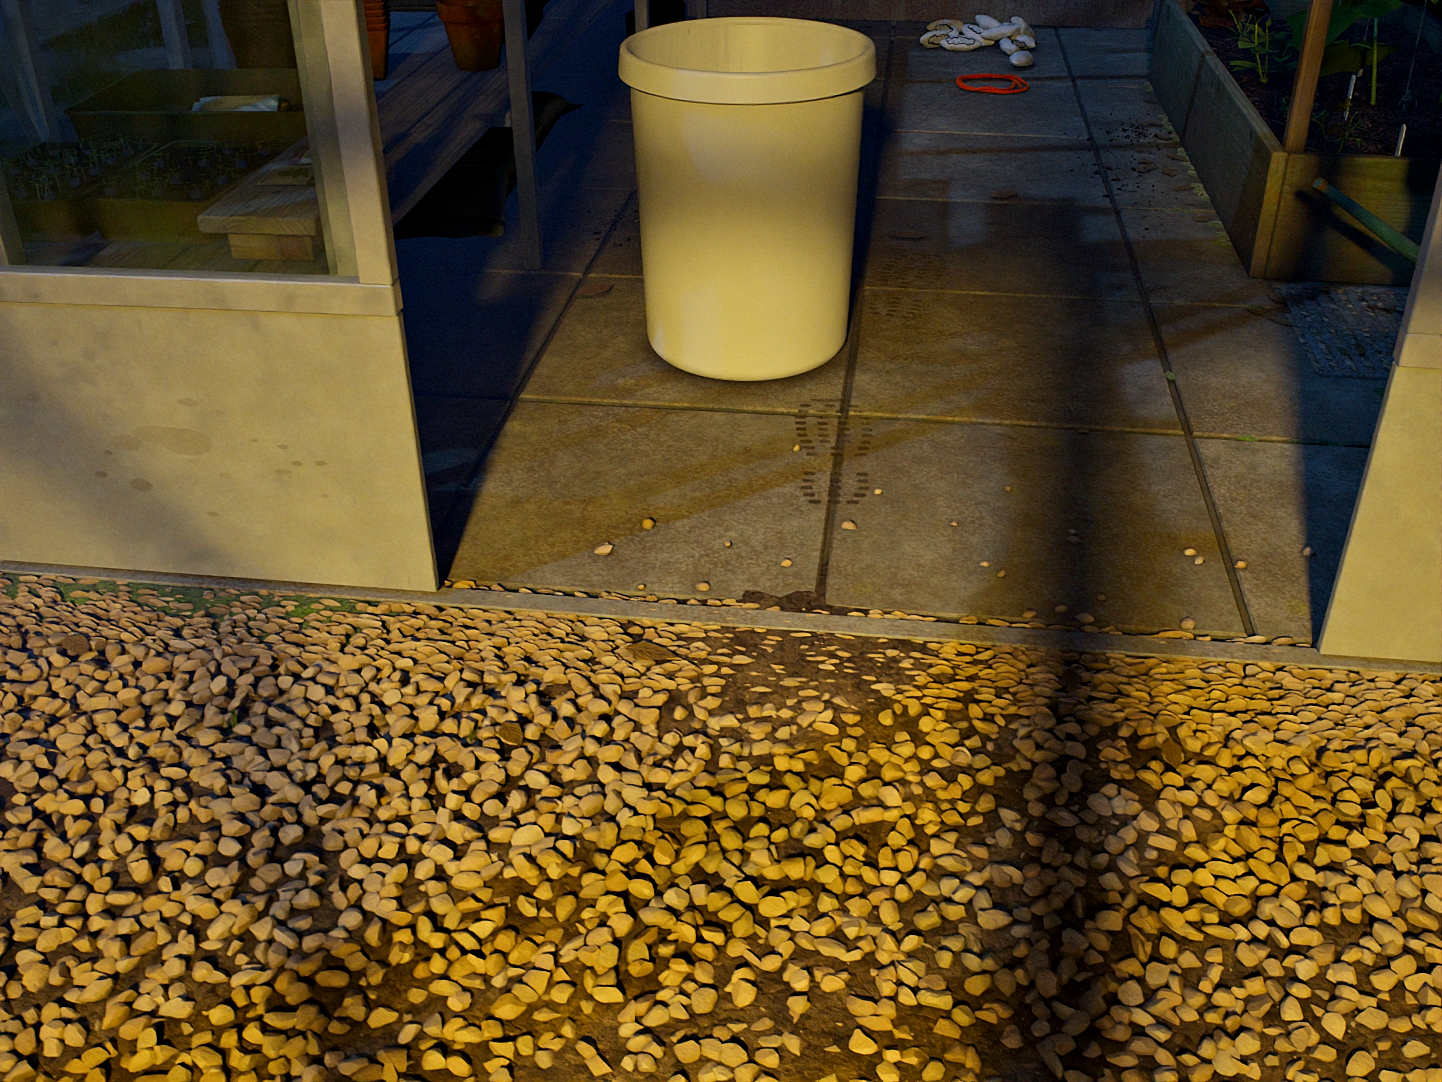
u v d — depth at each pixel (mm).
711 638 1438
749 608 1481
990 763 1275
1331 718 1320
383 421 1386
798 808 1232
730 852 1185
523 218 2266
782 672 1386
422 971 1072
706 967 1079
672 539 1602
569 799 1241
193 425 1419
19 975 1076
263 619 1474
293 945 1096
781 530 1616
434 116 2093
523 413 1875
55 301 1358
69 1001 1053
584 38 3760
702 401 1895
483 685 1403
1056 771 1268
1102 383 1933
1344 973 1057
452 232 2424
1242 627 1443
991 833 1202
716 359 1915
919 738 1309
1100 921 1109
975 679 1383
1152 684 1364
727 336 1891
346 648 1427
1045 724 1314
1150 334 2074
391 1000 1054
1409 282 2224
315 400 1384
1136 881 1148
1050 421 1836
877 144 2922
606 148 2892
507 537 1609
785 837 1204
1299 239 2213
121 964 1078
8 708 1360
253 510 1467
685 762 1278
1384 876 1142
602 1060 1003
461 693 1360
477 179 2481
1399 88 2680
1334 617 1357
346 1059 1008
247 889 1157
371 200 1258
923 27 3836
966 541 1590
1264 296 2197
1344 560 1324
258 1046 1019
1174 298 2191
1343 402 1879
